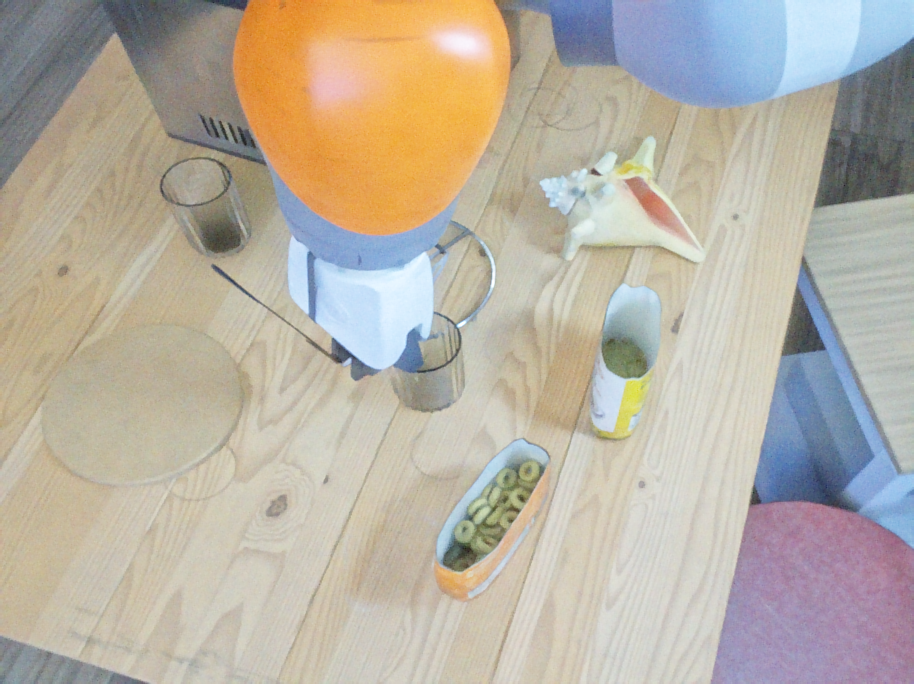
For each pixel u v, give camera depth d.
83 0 2.314
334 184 0.461
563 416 0.855
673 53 0.451
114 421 0.860
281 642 0.760
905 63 2.077
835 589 1.045
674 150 1.016
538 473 0.776
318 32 0.395
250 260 0.964
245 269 0.958
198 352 0.894
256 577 0.789
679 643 0.746
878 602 1.036
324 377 0.888
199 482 0.837
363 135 0.424
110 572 0.797
